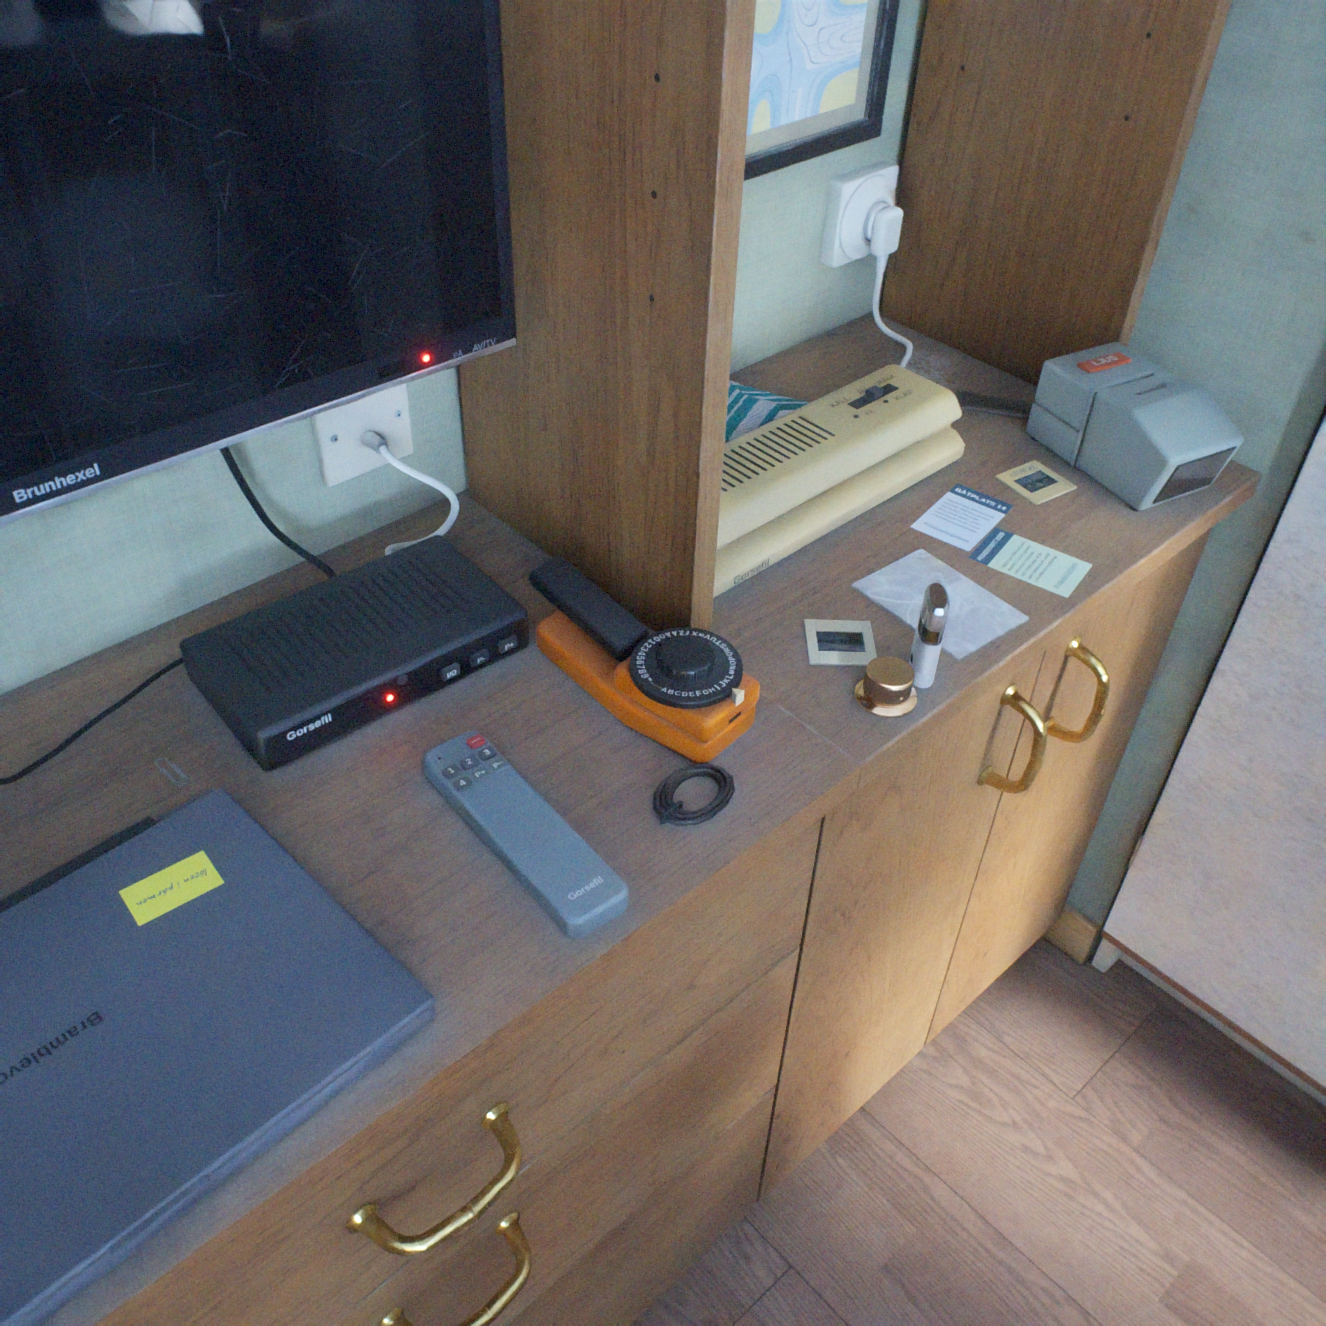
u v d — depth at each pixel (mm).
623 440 857
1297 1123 1454
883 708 872
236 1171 610
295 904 711
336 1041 646
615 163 741
